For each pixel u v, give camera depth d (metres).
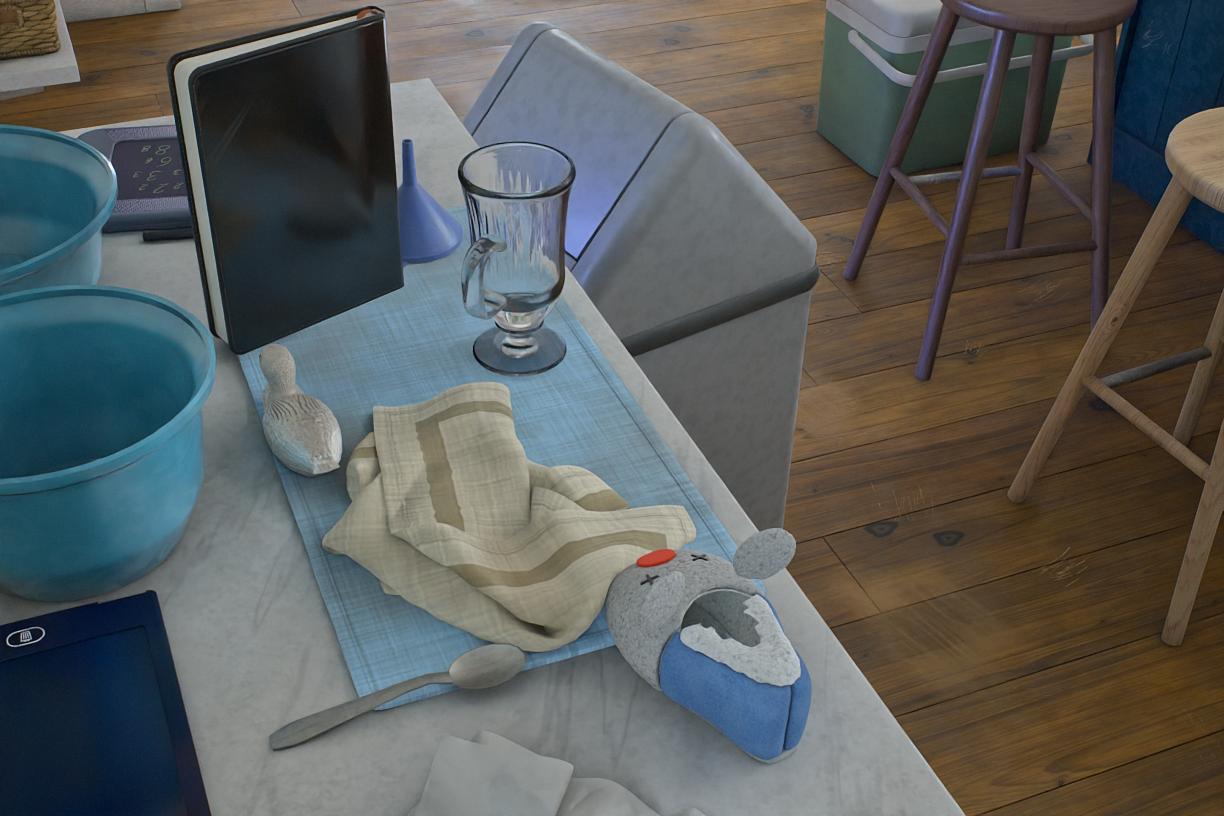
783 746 0.758
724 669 0.741
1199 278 2.920
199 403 0.809
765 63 3.725
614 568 0.816
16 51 2.503
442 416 0.961
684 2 4.047
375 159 1.039
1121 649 2.097
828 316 2.785
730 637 0.817
